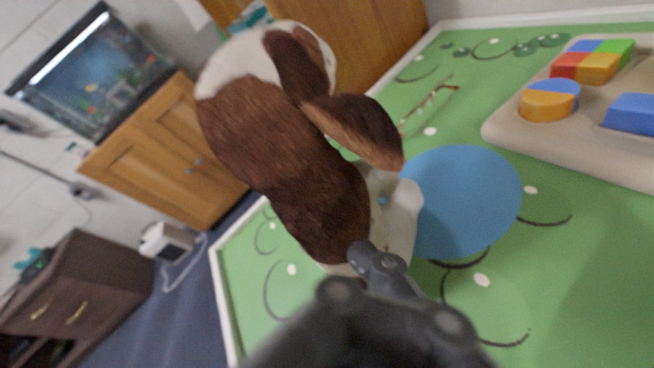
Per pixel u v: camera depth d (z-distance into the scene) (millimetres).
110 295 1394
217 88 133
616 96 256
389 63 551
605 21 328
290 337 65
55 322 1304
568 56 288
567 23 360
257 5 697
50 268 1211
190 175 1326
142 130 1132
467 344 66
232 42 145
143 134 1138
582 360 180
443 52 479
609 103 255
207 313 1181
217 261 466
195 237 1656
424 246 288
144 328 1381
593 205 227
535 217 246
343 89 523
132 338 1388
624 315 182
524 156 285
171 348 1176
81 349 1473
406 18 521
